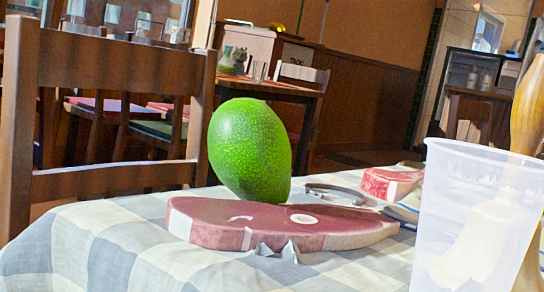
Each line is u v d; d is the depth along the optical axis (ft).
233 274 1.001
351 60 18.699
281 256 1.145
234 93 7.823
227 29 13.072
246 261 1.082
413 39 22.168
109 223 1.167
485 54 18.932
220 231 1.121
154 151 9.781
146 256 1.056
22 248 1.219
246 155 1.307
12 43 2.200
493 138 14.329
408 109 23.474
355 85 19.345
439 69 25.094
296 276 1.072
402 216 1.618
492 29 30.887
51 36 2.321
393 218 1.615
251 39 12.685
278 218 1.281
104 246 1.105
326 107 18.179
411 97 23.410
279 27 13.513
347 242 1.279
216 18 13.219
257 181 1.343
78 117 10.043
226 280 0.975
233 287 0.957
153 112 9.629
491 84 14.585
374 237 1.356
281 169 1.364
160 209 1.327
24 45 2.200
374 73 20.239
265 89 8.132
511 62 18.396
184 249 1.102
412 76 22.956
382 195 1.896
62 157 10.779
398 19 20.702
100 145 11.475
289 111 13.339
